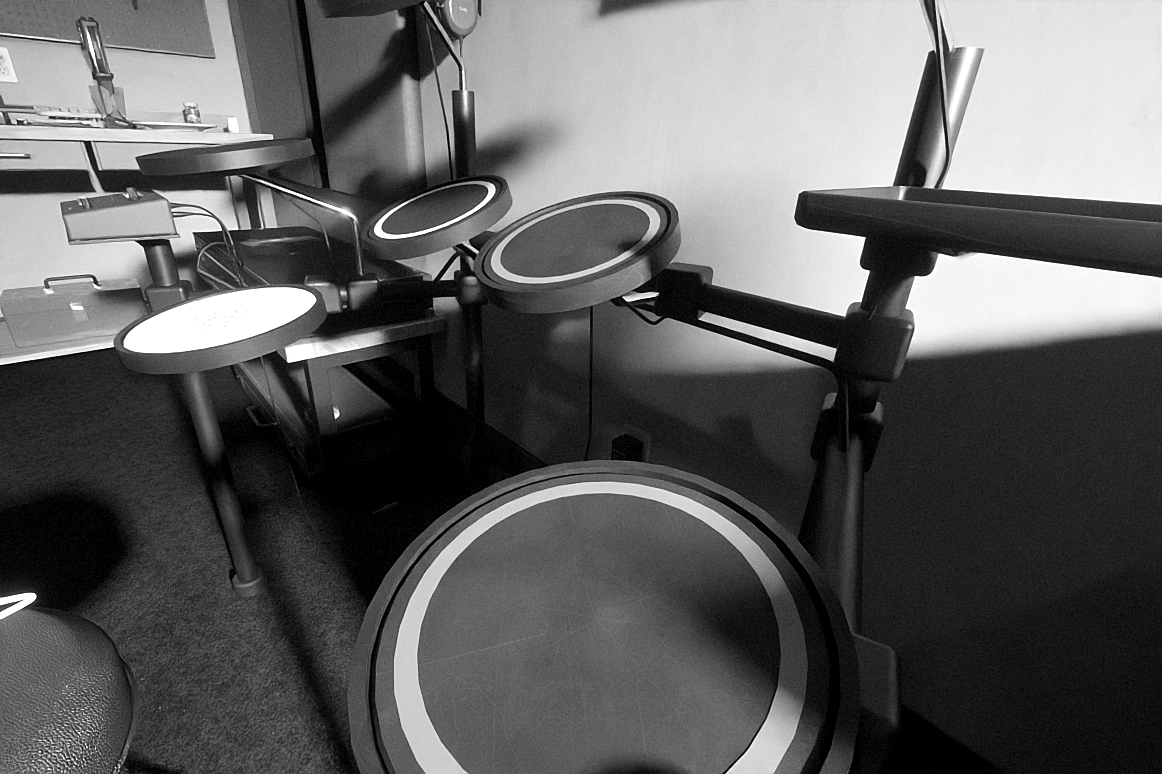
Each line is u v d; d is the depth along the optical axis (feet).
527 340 4.146
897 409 2.244
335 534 4.435
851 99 2.089
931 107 1.411
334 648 3.449
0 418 5.998
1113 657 1.906
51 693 1.461
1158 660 1.816
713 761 0.594
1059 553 1.949
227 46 7.810
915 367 2.153
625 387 3.451
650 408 3.328
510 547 0.891
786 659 0.683
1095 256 0.795
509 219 3.935
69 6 6.648
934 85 1.397
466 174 3.170
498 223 4.051
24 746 1.334
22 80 6.657
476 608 0.795
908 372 2.177
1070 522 1.903
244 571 3.756
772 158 2.376
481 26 3.635
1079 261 0.812
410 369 5.999
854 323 1.646
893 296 1.603
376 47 4.434
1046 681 2.081
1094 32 1.575
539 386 4.178
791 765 0.583
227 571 4.023
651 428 3.365
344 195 6.188
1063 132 1.674
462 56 3.875
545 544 0.889
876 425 1.721
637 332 3.252
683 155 2.710
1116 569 1.840
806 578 0.791
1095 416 1.783
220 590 3.854
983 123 1.812
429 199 2.500
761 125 2.377
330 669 3.313
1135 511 1.767
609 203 1.893
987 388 1.989
